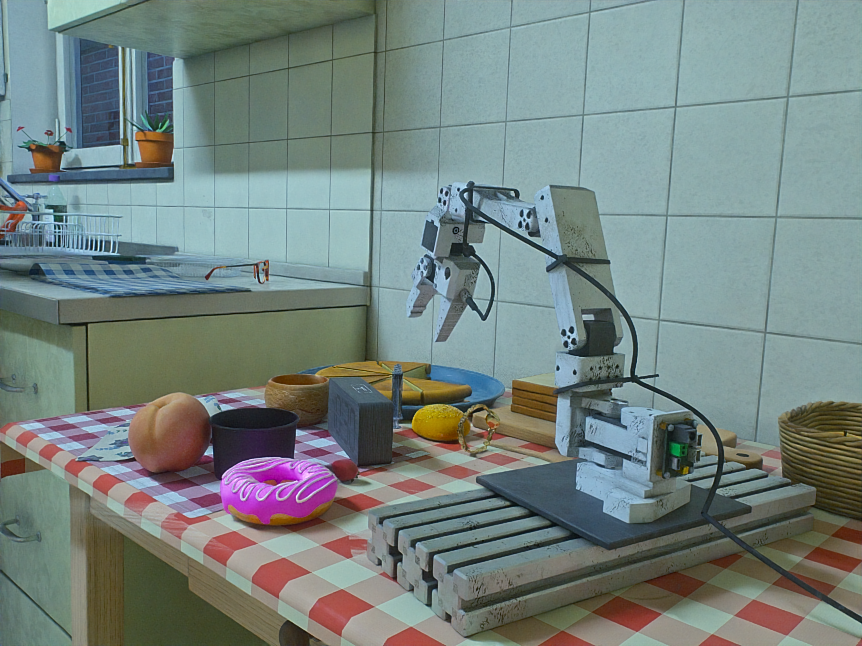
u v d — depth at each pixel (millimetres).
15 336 1293
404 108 1437
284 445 763
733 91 1017
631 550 563
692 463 585
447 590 501
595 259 654
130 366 1197
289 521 649
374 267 1523
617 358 645
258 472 698
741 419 1038
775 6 975
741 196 1018
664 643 493
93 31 1701
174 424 748
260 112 1741
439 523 570
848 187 931
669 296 1097
